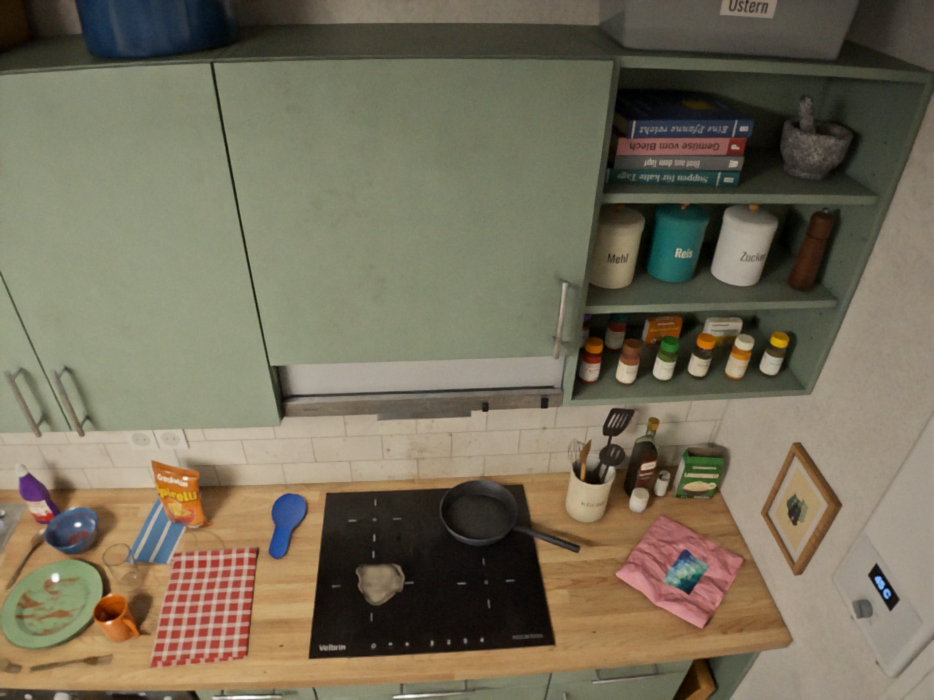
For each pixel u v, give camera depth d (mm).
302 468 1859
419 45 986
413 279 1131
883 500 1057
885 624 1039
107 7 869
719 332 1520
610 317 1486
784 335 1406
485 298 1166
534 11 1187
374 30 1099
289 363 1220
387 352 1222
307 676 1416
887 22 1113
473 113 965
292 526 1754
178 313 1134
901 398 1137
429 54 928
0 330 1124
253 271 1097
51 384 1206
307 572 1645
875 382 1210
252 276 1103
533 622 1534
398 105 949
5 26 1014
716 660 1868
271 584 1612
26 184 968
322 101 937
